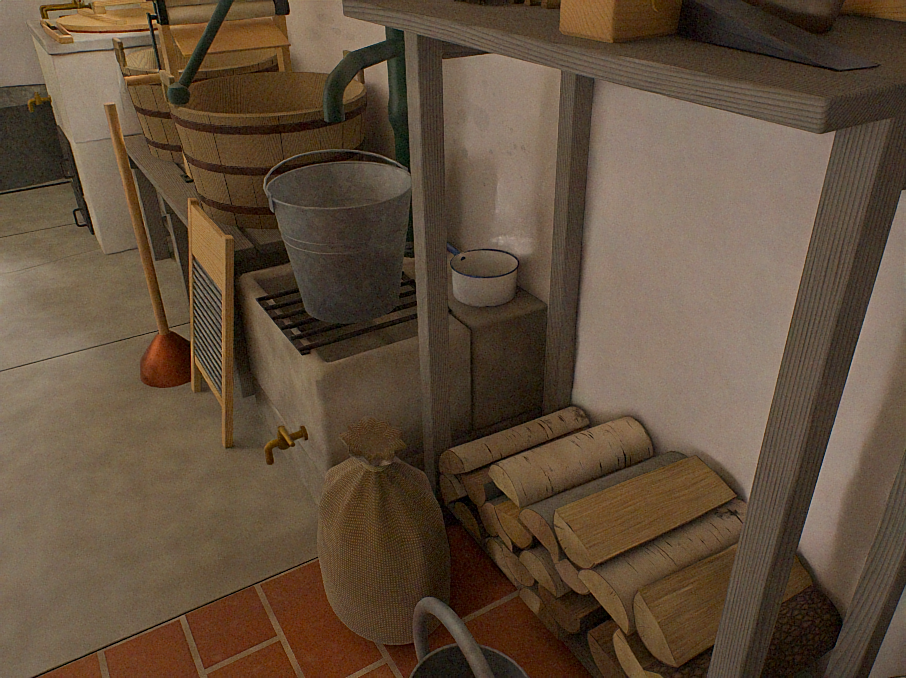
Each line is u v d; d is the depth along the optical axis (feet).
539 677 4.391
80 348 7.779
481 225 6.058
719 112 3.761
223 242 5.547
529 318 5.449
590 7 2.361
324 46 7.808
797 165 3.467
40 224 10.887
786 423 2.412
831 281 2.135
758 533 2.653
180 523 5.538
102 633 4.706
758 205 3.712
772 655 3.614
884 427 3.448
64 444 6.382
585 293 5.116
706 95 1.929
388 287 5.185
